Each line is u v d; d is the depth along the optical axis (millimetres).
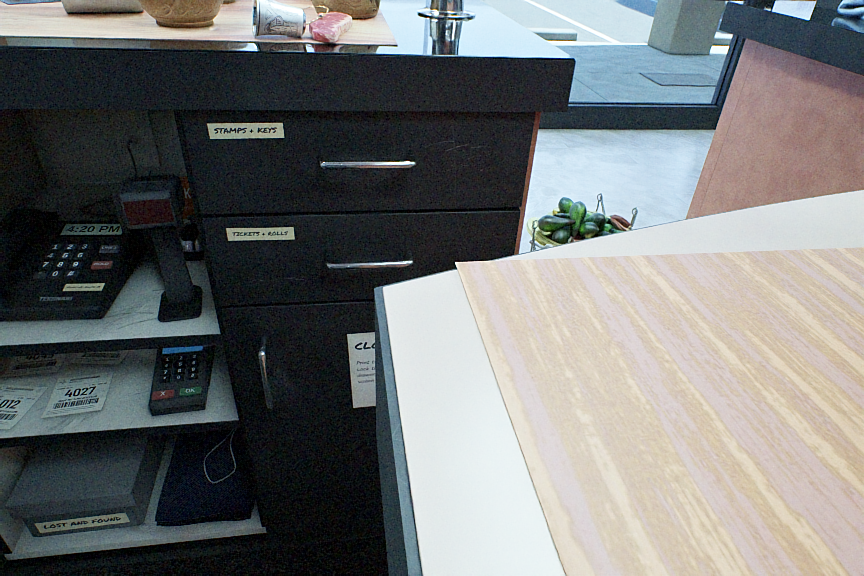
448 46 595
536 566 80
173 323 755
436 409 105
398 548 97
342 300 726
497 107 595
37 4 673
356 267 652
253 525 991
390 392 109
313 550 1077
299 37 588
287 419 823
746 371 117
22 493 907
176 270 752
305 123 585
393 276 710
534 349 120
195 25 599
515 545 83
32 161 1042
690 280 147
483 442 99
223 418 837
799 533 86
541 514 87
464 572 79
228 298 690
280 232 650
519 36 669
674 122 3424
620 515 87
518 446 98
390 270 704
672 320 131
